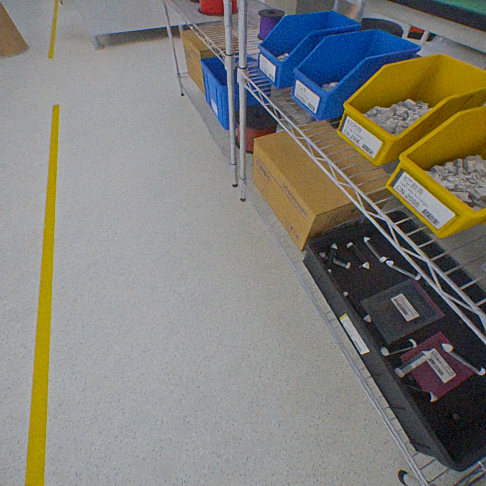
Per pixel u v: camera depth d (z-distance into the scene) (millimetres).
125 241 1083
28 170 1365
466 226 353
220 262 1021
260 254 1044
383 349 666
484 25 546
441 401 612
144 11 2348
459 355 642
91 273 991
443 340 697
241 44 672
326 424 707
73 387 761
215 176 1335
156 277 981
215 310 902
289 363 800
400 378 642
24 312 898
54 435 693
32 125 1634
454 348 650
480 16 547
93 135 1565
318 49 554
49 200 1229
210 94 1380
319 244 791
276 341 839
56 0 3611
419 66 482
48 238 1092
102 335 851
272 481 638
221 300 925
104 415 720
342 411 725
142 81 2024
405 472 642
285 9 1439
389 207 992
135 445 680
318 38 581
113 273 991
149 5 2329
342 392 753
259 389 757
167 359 807
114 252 1050
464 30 601
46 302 920
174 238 1093
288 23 649
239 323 875
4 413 722
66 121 1663
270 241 1083
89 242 1080
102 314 894
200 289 951
